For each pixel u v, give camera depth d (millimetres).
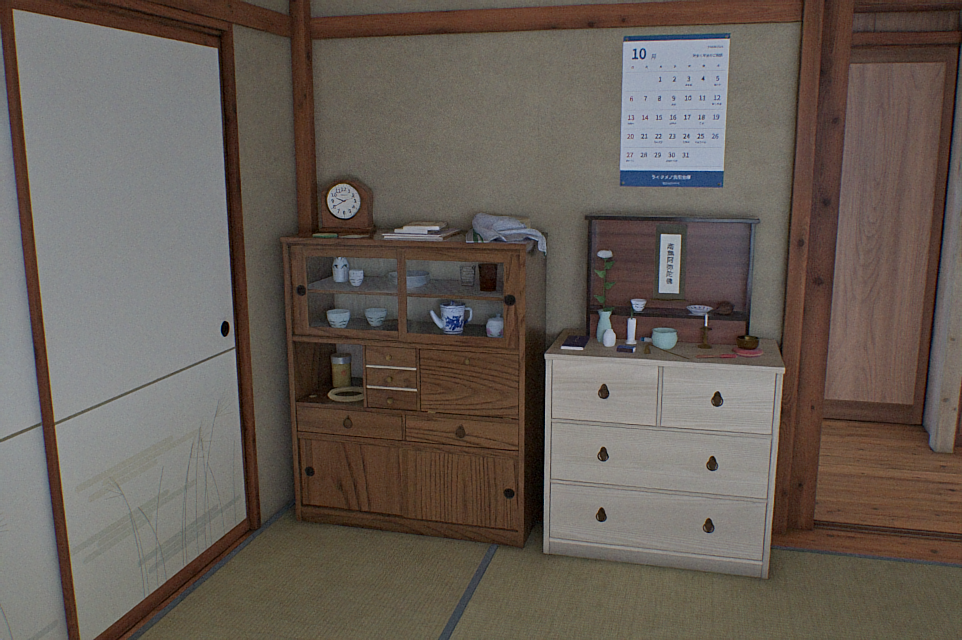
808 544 2996
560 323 3201
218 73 2785
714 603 2611
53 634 2215
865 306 4245
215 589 2701
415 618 2536
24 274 2068
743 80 2870
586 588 2707
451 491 3020
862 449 3939
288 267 3004
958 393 3820
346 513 3142
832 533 3079
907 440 4056
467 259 2836
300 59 3199
